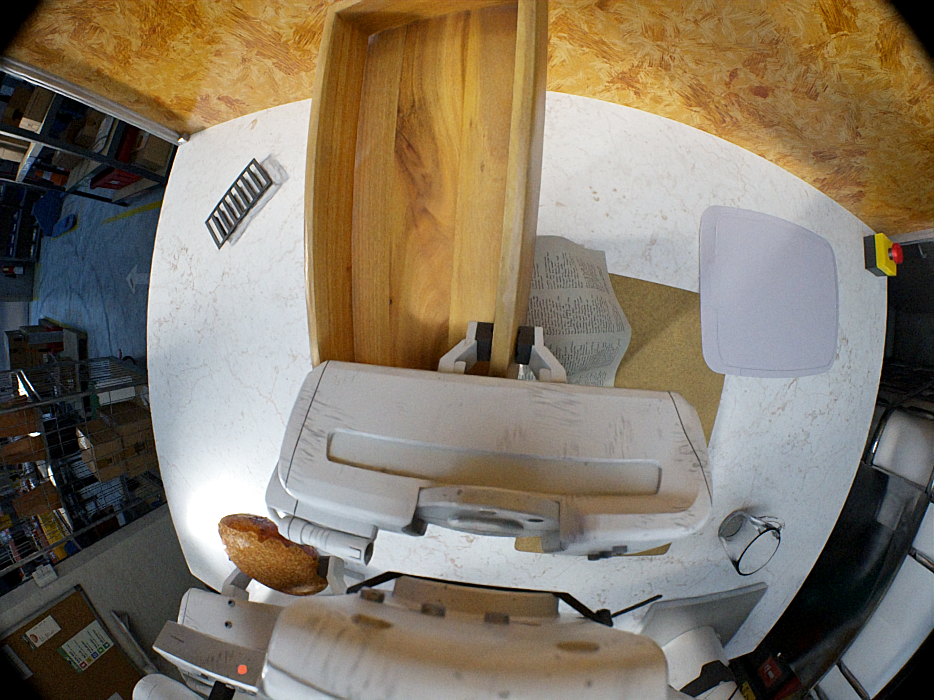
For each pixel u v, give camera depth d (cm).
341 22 13.6
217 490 45.9
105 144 69.1
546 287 31.0
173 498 48.8
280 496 11.9
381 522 10.6
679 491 10.0
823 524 32.7
